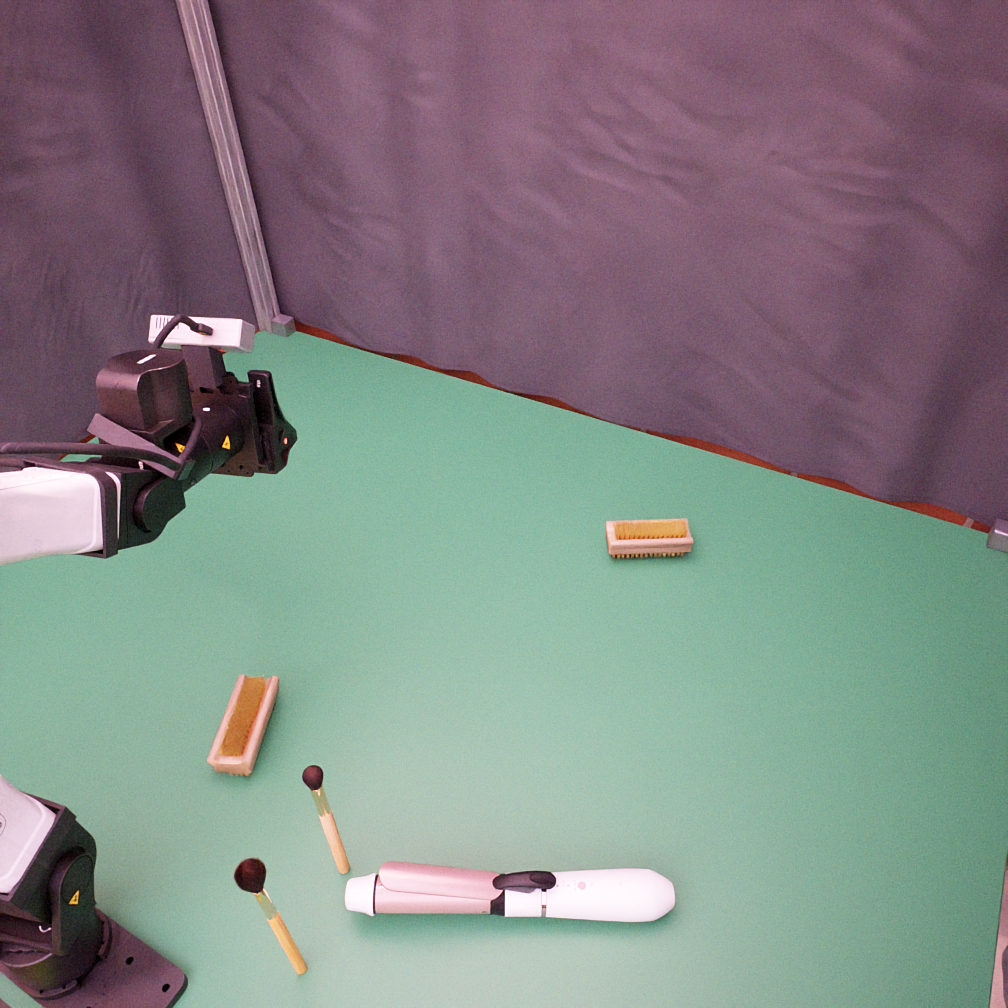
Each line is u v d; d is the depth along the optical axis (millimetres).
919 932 652
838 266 900
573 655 868
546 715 813
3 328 1027
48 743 803
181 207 1220
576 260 1064
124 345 1201
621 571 959
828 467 1067
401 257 1220
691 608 913
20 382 1067
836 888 680
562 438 1156
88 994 624
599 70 904
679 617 904
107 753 793
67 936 583
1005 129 753
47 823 562
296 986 634
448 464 1118
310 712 822
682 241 972
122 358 655
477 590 942
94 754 792
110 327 1173
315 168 1187
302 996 629
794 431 1050
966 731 788
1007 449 937
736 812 732
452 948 652
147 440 638
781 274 948
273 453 785
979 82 748
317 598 938
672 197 945
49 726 818
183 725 815
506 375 1235
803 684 833
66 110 1018
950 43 739
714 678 841
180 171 1197
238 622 914
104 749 796
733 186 914
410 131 1072
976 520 1007
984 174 782
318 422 1200
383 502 1062
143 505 611
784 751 776
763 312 987
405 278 1241
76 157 1048
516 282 1125
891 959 638
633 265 1017
